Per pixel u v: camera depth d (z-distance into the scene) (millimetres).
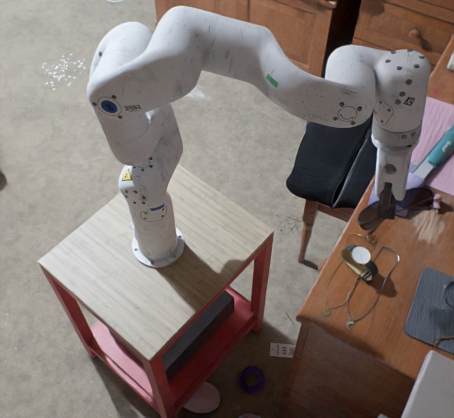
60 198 2214
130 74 805
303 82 784
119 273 1335
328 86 780
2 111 2487
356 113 796
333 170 1632
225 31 816
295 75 787
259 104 2510
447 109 1423
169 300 1294
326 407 1434
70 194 2225
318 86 781
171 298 1297
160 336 1244
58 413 1741
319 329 1092
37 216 2164
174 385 1639
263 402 1758
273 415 1735
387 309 1112
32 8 2911
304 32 2338
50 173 2286
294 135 2403
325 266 1168
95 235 1396
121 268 1343
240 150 2355
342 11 2327
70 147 2366
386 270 1162
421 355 1058
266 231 1402
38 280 2006
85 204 2197
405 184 930
